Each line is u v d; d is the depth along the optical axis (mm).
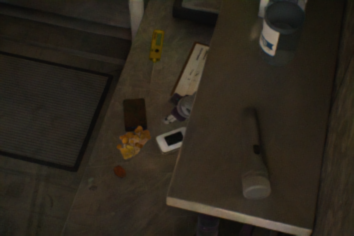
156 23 2078
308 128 1112
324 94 1154
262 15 1246
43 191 2699
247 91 1154
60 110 2922
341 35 1214
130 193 1735
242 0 1279
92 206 1712
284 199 1035
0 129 2860
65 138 2840
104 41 3162
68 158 2783
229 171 1062
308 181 1054
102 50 3130
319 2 1280
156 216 1699
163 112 1885
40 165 2768
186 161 1071
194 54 2002
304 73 1179
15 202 2668
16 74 3032
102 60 3093
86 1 3102
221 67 1184
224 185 1047
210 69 1181
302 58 1199
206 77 1170
